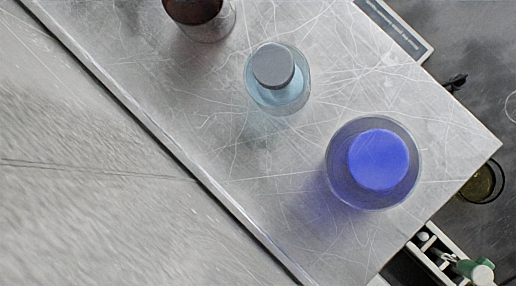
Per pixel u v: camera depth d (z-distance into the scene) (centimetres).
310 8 77.1
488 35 124.5
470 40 124.7
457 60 124.8
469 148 74.9
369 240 75.4
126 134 63.4
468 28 124.9
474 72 124.4
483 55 124.4
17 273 22.5
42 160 35.2
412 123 75.5
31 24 72.3
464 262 89.6
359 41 76.4
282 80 63.4
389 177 56.7
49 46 69.7
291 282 70.9
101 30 79.0
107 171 44.9
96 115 58.9
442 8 125.4
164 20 78.4
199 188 73.0
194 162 75.5
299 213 76.1
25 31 65.2
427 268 121.0
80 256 28.4
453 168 74.9
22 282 22.3
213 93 77.6
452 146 75.1
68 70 66.9
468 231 123.2
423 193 75.1
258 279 57.0
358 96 76.2
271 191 76.5
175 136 77.7
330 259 75.6
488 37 124.5
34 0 79.3
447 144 75.1
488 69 124.2
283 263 73.0
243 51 77.5
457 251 114.3
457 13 125.2
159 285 33.8
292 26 77.2
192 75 77.9
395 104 75.8
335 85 76.4
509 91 123.7
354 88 76.3
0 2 67.4
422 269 123.6
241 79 77.4
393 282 123.9
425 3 125.7
